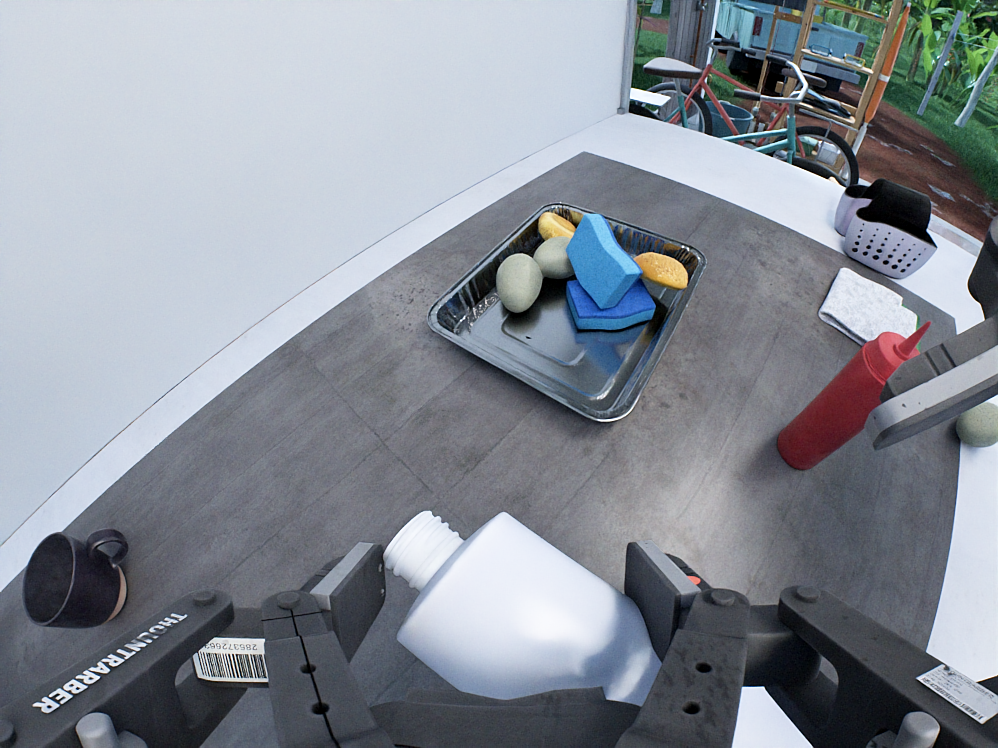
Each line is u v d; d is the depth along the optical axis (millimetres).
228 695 53
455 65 550
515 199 684
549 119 788
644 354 437
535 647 76
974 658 153
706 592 68
